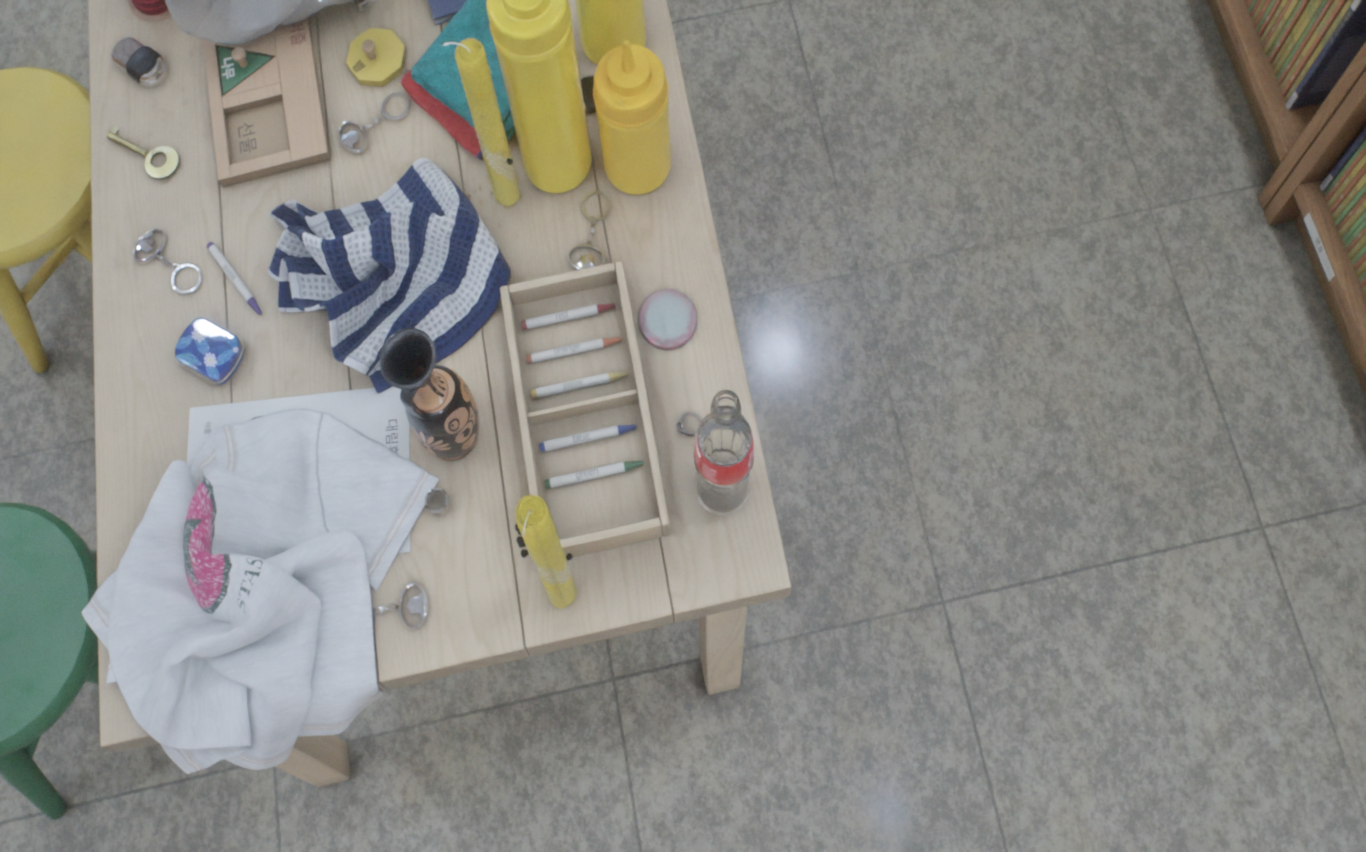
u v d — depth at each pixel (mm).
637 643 1582
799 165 1817
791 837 1497
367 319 1149
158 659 1053
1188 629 1572
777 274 1757
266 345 1156
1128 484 1639
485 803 1518
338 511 1094
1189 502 1629
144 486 1111
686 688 1561
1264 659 1557
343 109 1244
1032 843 1488
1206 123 1826
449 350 1147
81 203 1487
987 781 1514
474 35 1239
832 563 1612
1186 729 1530
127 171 1225
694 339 1149
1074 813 1499
